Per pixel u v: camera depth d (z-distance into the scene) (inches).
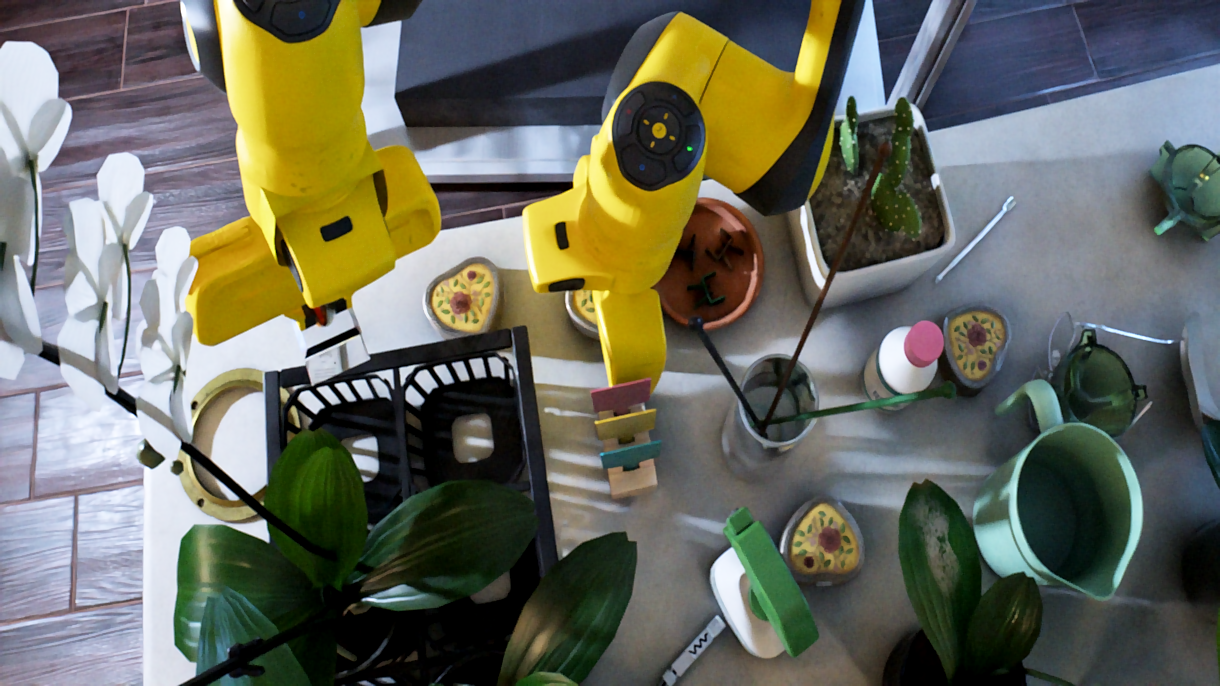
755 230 39.22
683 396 36.70
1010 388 37.86
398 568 27.66
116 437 59.08
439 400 35.53
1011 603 28.30
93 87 69.96
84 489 57.40
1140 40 80.77
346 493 26.40
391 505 31.83
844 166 36.31
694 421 36.31
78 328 15.21
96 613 54.22
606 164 27.69
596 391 29.83
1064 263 40.45
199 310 24.68
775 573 25.79
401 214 27.54
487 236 38.78
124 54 71.58
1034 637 27.84
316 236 23.68
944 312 39.09
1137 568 34.96
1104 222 41.45
